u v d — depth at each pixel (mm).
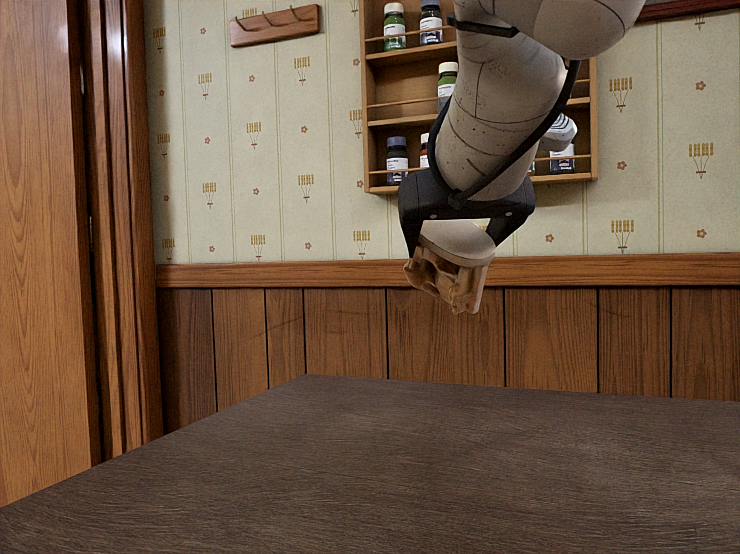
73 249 1389
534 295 1127
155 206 1446
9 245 1458
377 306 1246
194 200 1402
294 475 639
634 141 1047
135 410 1405
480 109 364
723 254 996
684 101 1014
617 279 1060
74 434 1423
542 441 724
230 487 611
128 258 1385
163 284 1436
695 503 539
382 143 1213
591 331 1093
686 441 705
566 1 275
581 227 1089
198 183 1395
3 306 1477
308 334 1310
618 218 1065
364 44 1152
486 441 730
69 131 1373
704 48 998
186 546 490
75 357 1407
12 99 1427
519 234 1131
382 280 1226
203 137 1382
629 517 517
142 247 1398
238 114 1343
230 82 1346
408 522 522
